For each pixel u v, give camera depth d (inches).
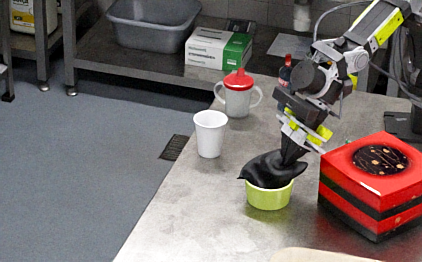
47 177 162.85
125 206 157.20
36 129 174.14
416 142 107.72
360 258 90.70
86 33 187.30
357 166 94.64
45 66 182.01
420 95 106.15
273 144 106.72
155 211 96.81
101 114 178.62
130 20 179.32
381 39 96.48
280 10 191.65
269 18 193.02
